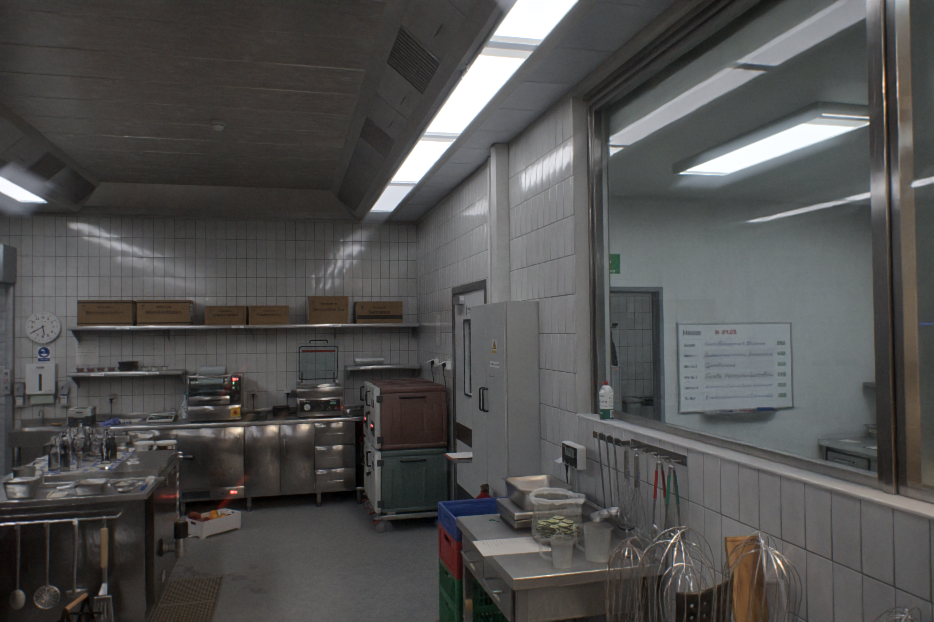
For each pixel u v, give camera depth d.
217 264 7.710
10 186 5.994
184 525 4.487
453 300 6.245
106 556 3.840
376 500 6.295
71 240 7.374
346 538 6.169
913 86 1.941
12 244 7.243
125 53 3.880
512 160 4.720
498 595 2.890
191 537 6.254
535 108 4.064
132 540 3.953
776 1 2.449
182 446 6.920
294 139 5.666
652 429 3.098
